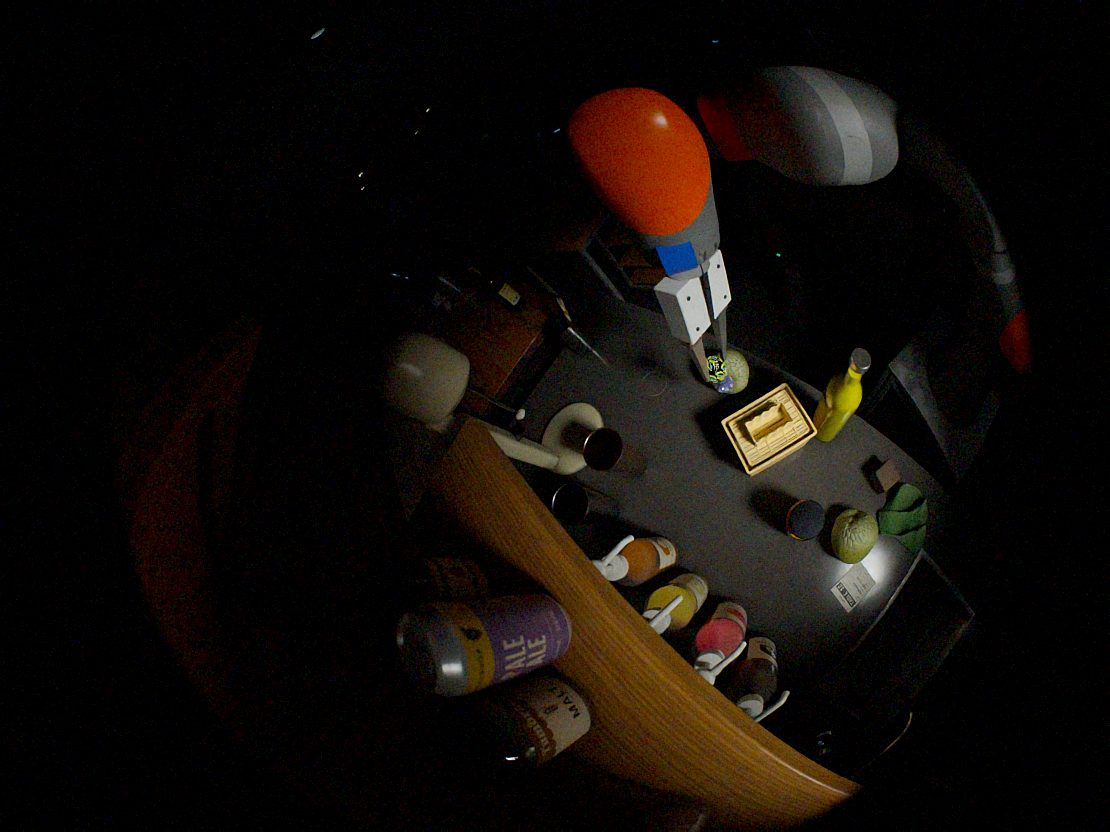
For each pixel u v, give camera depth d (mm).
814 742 158
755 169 868
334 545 297
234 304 387
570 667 191
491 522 294
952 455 251
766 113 100
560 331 904
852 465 416
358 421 591
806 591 393
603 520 643
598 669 178
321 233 872
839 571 364
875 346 992
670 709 135
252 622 106
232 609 91
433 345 450
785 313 1335
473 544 300
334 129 744
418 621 123
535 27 965
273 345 493
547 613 188
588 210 1117
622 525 684
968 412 204
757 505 522
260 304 516
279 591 158
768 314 1456
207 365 74
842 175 103
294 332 613
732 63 1746
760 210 1107
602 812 88
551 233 1215
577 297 2484
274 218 928
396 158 3209
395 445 614
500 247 4045
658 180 178
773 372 581
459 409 570
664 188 185
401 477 533
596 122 143
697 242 237
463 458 358
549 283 2823
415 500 506
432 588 201
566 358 981
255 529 194
